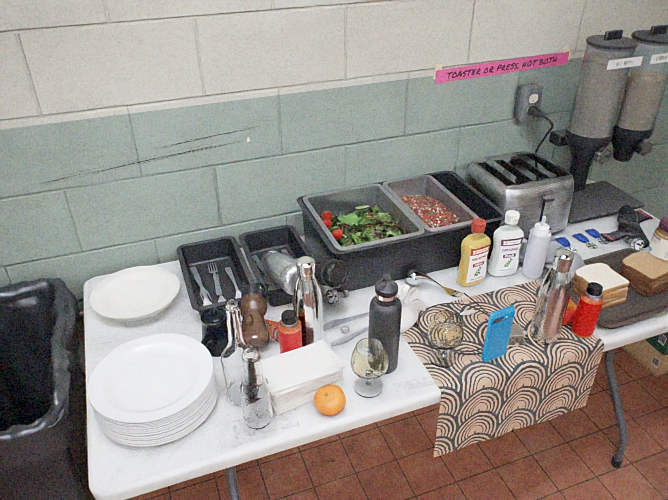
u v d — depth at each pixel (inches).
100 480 44.89
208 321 54.42
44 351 66.81
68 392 51.37
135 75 58.23
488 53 71.26
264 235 70.59
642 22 77.09
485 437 58.42
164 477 45.35
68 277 67.07
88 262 66.98
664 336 89.56
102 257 67.27
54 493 53.47
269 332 57.77
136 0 54.79
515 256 65.41
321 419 49.72
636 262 64.48
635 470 79.02
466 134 76.47
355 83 67.10
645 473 78.63
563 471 78.94
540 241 63.37
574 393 60.23
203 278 66.60
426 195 75.17
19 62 54.05
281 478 78.20
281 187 70.80
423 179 74.73
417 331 58.94
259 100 64.11
